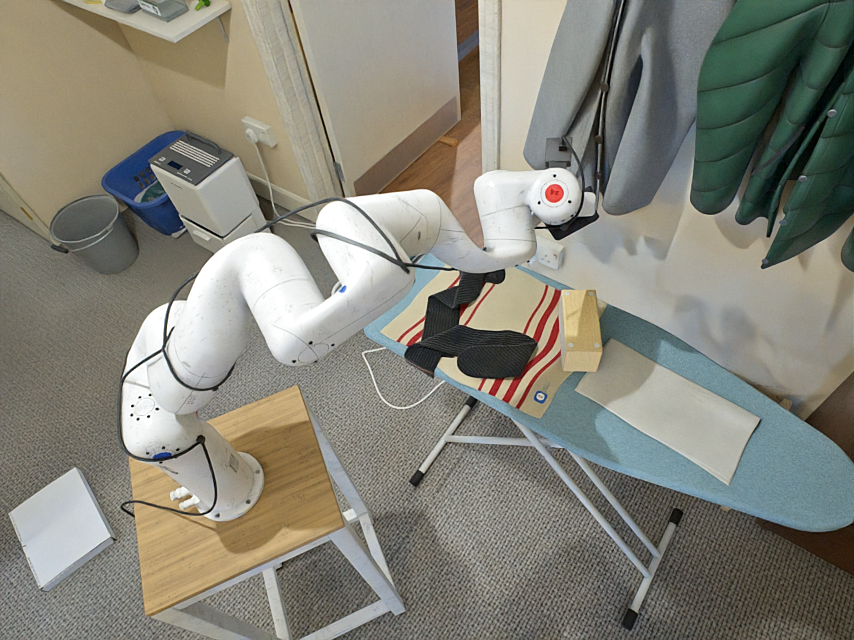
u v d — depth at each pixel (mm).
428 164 2867
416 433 2019
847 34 857
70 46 2363
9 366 2349
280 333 645
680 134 1260
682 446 1024
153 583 957
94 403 2209
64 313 2492
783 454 1003
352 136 2429
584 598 1671
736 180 1181
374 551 1665
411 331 1224
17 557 1888
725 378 1097
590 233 1710
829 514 940
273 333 651
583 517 1803
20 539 1885
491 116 1592
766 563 1685
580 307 1127
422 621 1672
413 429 2029
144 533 1008
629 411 1072
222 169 2246
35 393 2260
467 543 1787
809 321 1481
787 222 1092
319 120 2307
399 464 1957
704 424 1045
